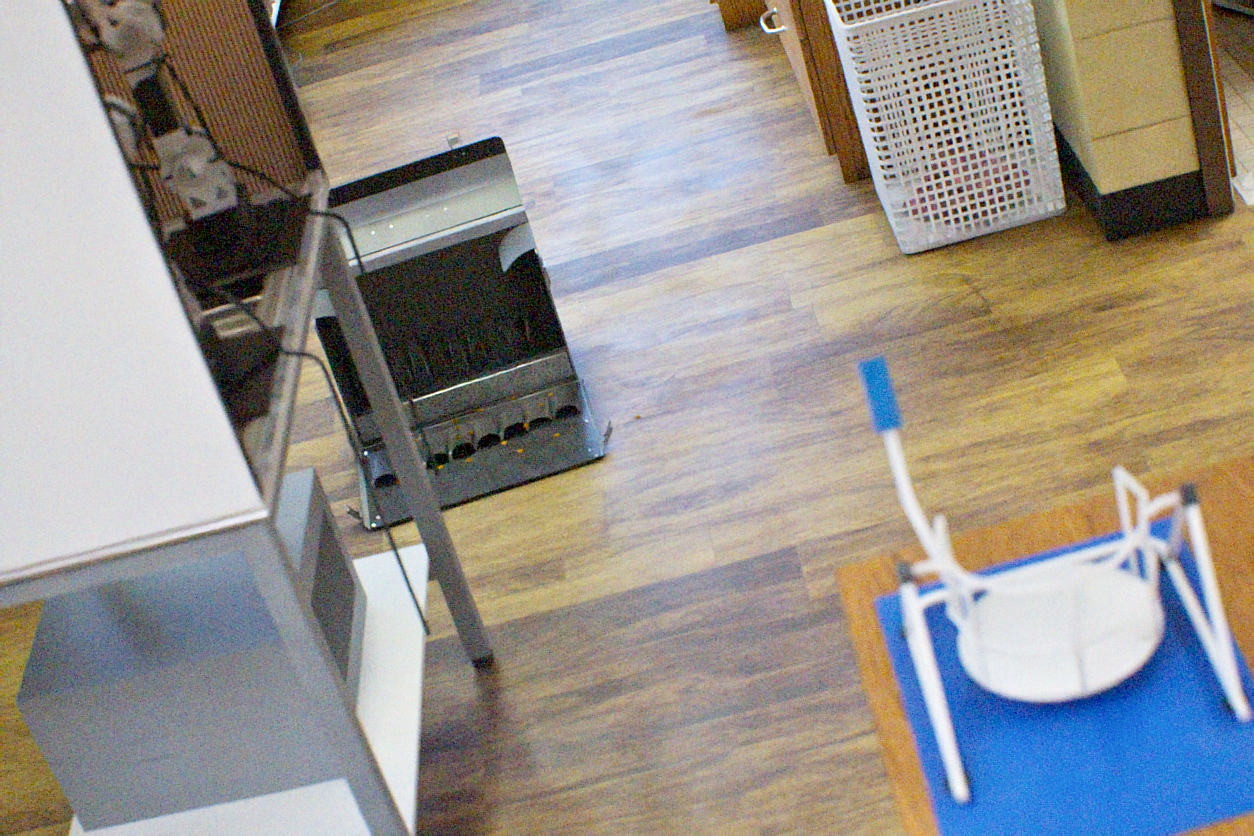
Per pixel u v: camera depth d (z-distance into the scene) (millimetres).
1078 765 1768
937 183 4250
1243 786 1687
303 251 2798
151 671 2769
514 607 3514
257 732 2823
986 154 4048
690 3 5630
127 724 2811
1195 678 1816
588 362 4136
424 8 6180
